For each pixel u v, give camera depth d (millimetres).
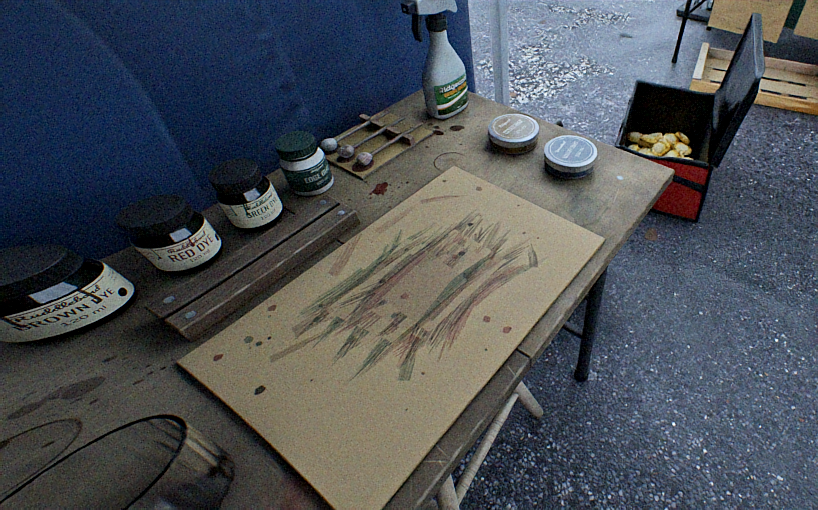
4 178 593
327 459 442
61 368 520
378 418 469
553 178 753
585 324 1028
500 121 811
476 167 766
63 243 648
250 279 561
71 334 544
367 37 883
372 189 720
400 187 725
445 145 806
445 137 823
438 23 759
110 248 682
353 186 723
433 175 748
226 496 433
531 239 648
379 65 933
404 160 773
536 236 652
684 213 1620
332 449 448
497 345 531
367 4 854
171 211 552
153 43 625
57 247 515
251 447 456
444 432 464
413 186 728
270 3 711
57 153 606
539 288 589
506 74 1248
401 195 712
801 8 2684
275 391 485
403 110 880
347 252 621
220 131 732
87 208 644
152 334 538
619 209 706
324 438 454
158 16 618
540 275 604
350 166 750
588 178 756
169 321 521
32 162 598
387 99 989
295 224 628
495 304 570
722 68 2461
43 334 527
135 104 638
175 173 704
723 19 2271
